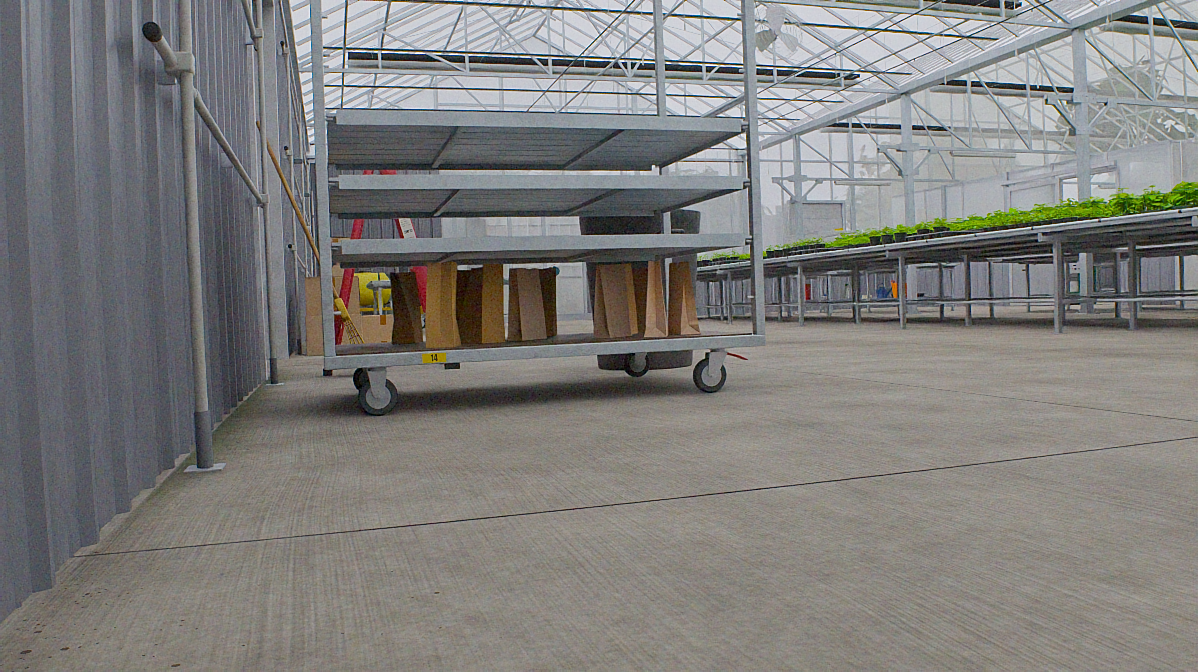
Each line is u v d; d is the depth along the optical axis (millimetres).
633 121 3004
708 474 1693
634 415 2619
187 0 1895
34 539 1073
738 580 1047
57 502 1193
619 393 3269
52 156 1241
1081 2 12614
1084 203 7508
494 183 2874
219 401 2835
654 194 3410
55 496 1186
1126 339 5232
